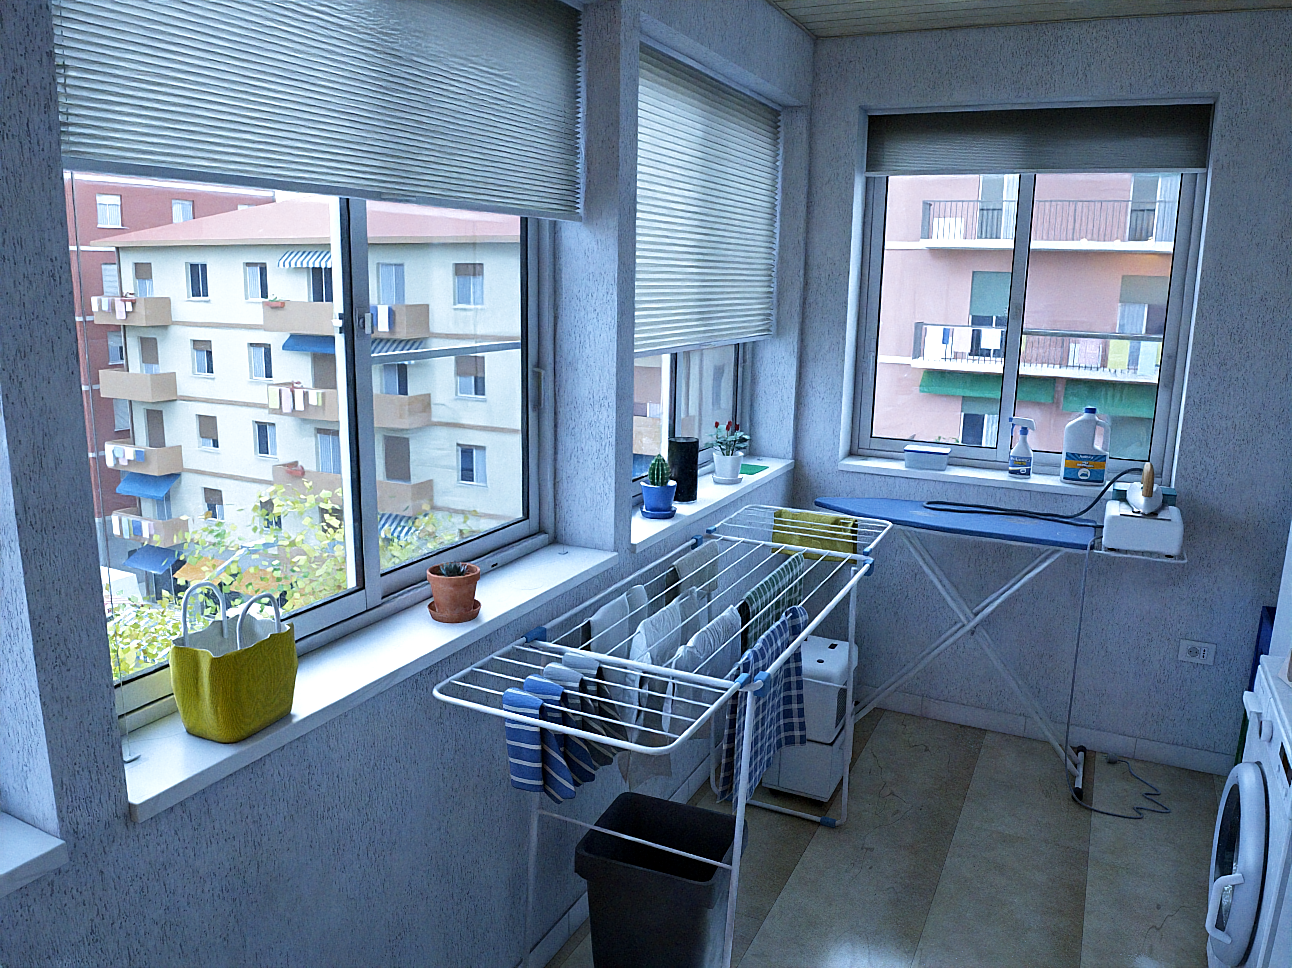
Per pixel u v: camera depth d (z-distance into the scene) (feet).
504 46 6.643
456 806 6.511
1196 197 10.648
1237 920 6.286
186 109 4.448
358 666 5.732
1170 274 10.997
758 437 12.742
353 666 5.730
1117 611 11.287
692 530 9.787
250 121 4.800
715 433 11.268
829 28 11.130
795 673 7.540
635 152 7.795
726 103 10.251
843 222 11.891
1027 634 11.807
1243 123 9.824
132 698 4.820
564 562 7.907
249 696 4.749
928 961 7.960
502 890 7.177
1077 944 8.159
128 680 4.797
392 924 5.999
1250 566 10.562
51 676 3.792
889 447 12.760
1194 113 10.293
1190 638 10.976
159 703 4.961
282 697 4.987
